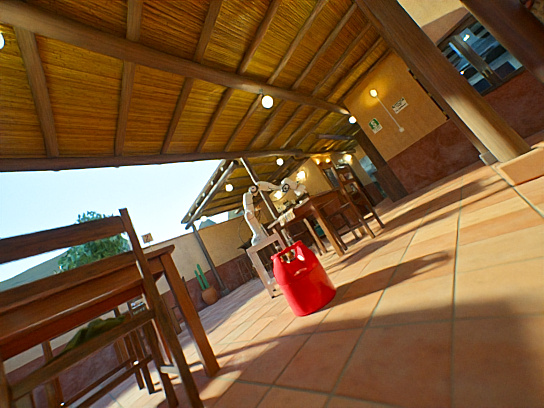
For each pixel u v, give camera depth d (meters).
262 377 0.843
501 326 0.509
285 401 0.648
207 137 3.687
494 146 1.470
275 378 0.787
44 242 0.758
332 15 2.920
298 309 1.226
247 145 4.823
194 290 6.144
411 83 4.338
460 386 0.432
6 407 0.602
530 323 0.485
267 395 0.723
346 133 7.301
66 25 1.603
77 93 2.197
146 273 0.898
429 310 0.681
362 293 1.081
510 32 1.346
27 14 1.485
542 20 1.433
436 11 3.941
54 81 2.034
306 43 3.086
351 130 7.602
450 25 3.862
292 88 3.734
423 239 1.362
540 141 2.581
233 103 3.413
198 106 3.098
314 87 4.146
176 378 1.448
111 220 0.900
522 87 3.509
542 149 1.326
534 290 0.562
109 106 2.453
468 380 0.435
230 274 7.037
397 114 4.595
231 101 3.354
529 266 0.652
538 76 1.338
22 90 1.994
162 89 2.587
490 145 1.487
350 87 4.871
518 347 0.450
